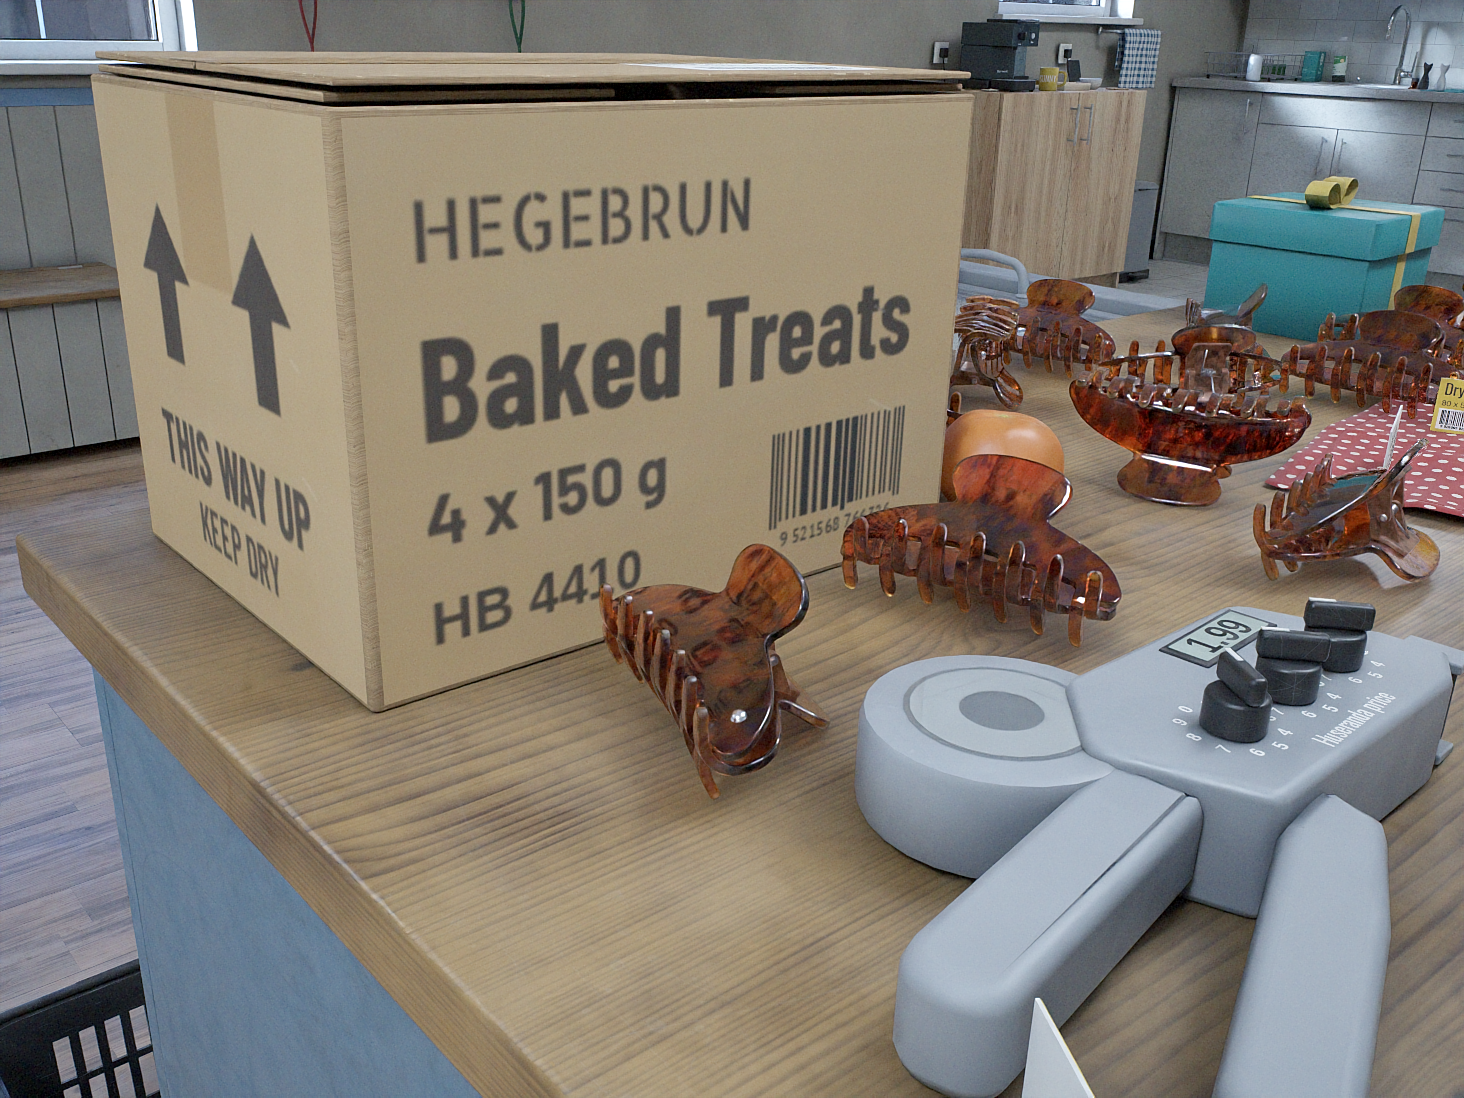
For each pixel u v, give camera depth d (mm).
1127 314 1473
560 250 473
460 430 468
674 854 406
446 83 430
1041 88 5711
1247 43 7107
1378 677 433
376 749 459
